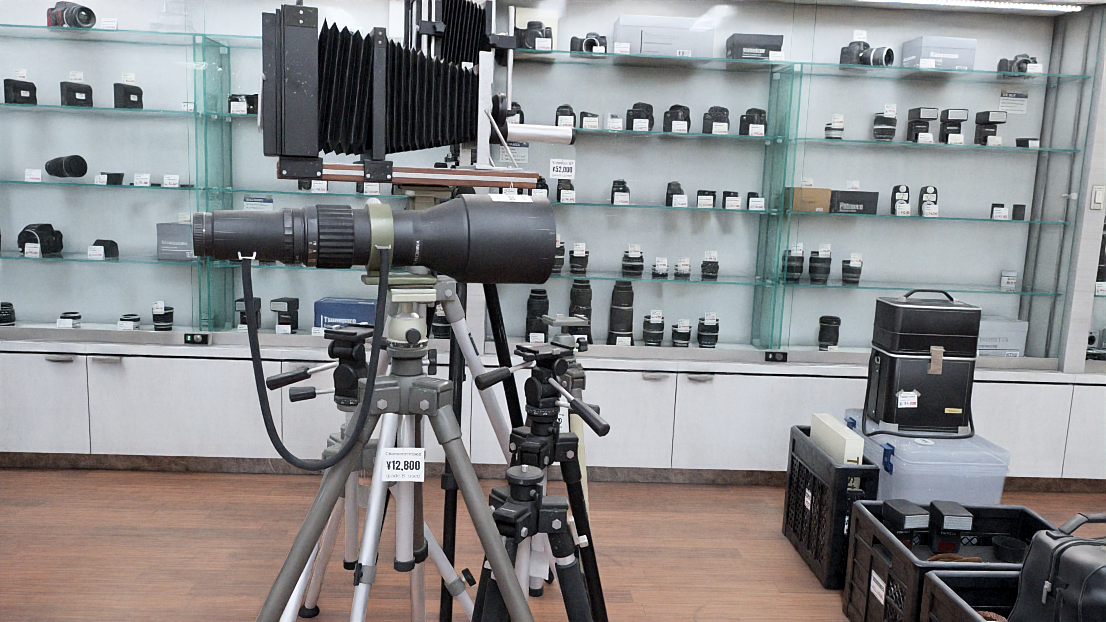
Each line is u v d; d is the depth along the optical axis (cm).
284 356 285.3
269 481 288.4
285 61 138.7
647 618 206.0
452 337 186.0
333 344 151.7
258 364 112.1
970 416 232.7
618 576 227.8
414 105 150.1
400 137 149.1
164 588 211.3
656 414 293.8
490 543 119.2
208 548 234.9
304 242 112.2
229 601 206.2
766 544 252.7
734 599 217.5
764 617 208.8
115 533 242.2
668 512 274.8
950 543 198.6
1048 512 288.5
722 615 209.0
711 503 284.4
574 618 133.5
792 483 254.6
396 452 121.5
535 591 162.0
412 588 157.1
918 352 226.6
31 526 244.7
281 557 231.2
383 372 173.9
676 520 268.4
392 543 242.9
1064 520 281.7
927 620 168.7
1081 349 297.8
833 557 223.2
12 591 206.8
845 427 233.5
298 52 139.1
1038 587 156.8
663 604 213.4
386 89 146.8
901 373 227.7
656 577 228.1
